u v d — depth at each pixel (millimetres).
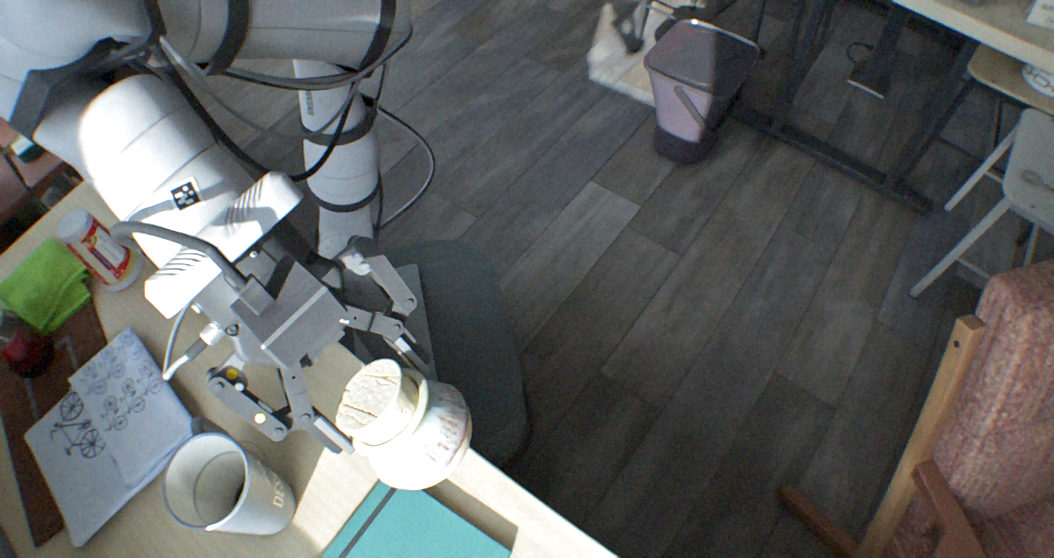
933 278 1310
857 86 1861
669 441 1259
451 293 1156
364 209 780
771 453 1222
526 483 1232
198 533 507
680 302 1448
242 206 255
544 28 2114
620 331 1415
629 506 1189
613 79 1926
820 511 1040
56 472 528
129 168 256
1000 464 608
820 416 1256
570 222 1605
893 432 1214
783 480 1187
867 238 1513
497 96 1912
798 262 1486
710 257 1514
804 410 1268
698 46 1517
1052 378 526
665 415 1292
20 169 817
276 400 582
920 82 1873
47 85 237
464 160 1760
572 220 1608
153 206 266
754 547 1116
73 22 225
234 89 2067
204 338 312
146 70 297
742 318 1410
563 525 499
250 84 2073
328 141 606
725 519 1155
